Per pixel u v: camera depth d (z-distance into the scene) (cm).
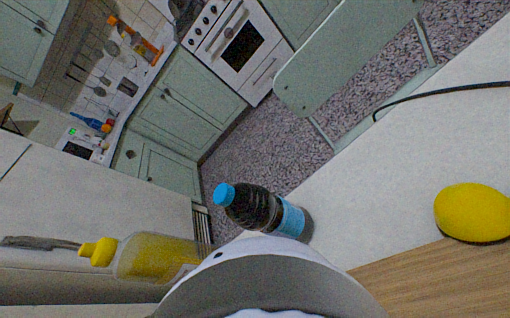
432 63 57.3
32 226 80.7
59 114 205.5
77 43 175.0
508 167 19.9
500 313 16.0
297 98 54.1
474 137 22.5
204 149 212.1
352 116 122.7
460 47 97.3
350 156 31.6
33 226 80.9
